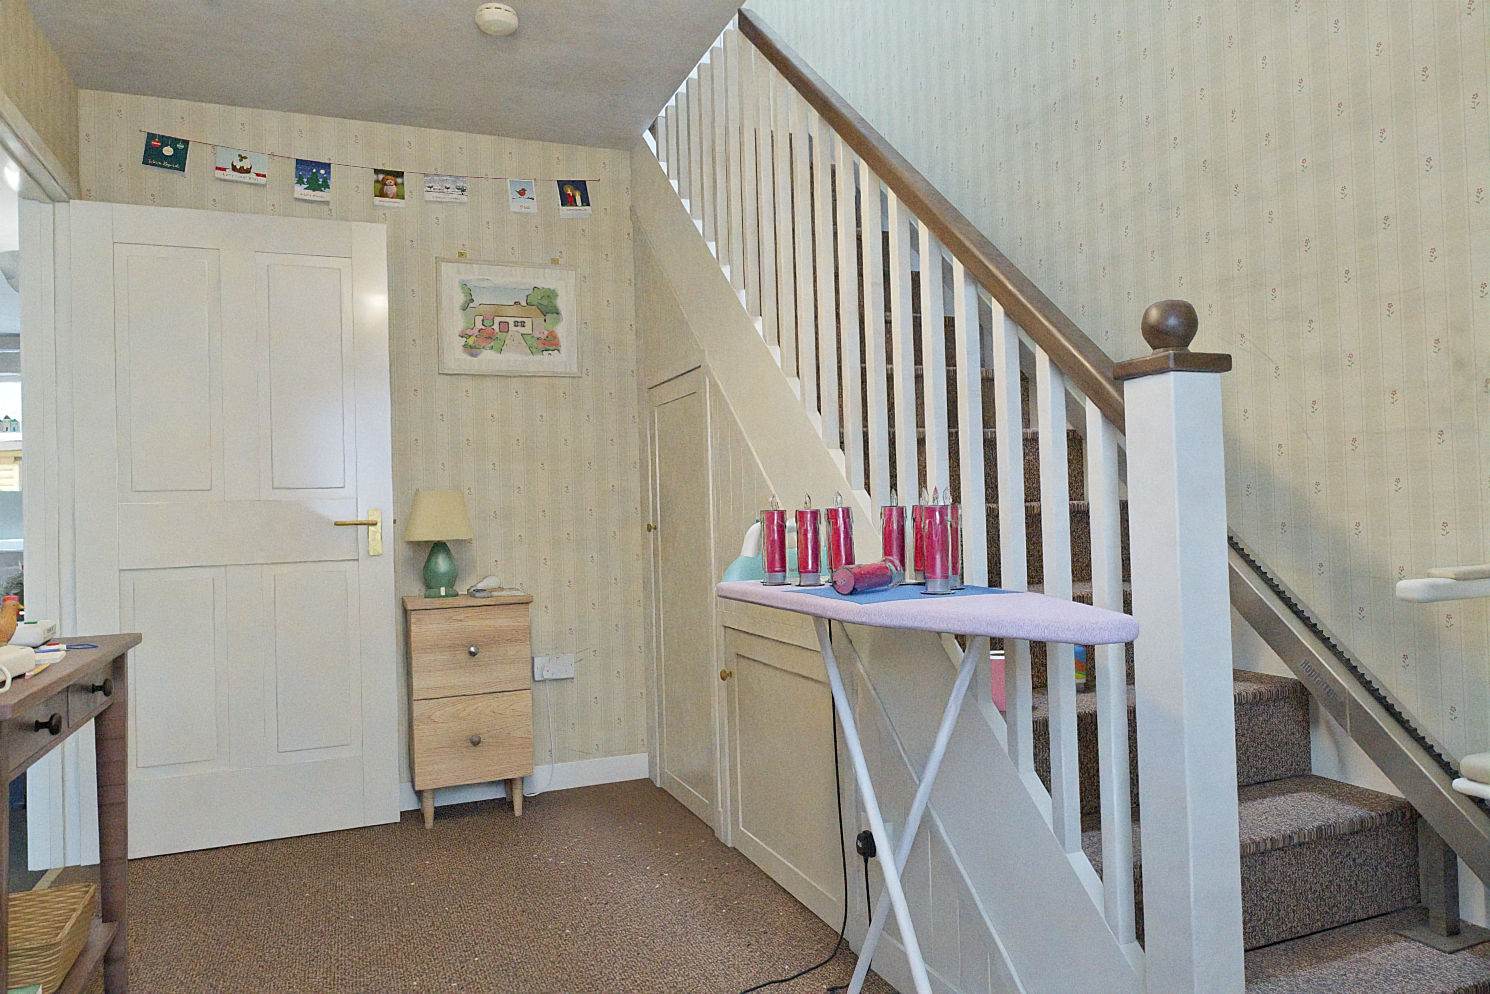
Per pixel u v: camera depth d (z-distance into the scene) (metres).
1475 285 1.831
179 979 2.188
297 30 2.798
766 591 1.738
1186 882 1.308
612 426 3.748
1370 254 2.016
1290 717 2.110
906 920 1.567
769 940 2.296
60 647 1.807
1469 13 1.831
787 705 2.565
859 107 3.968
